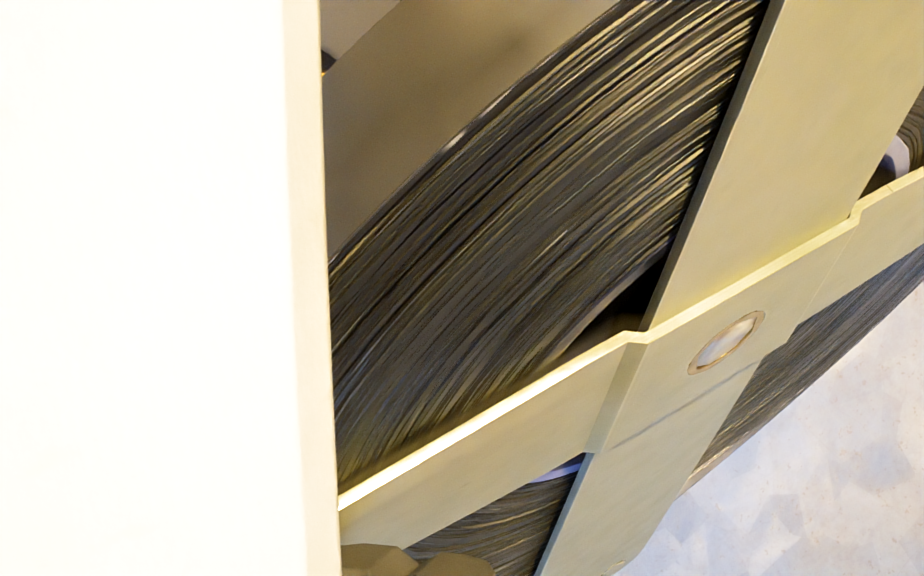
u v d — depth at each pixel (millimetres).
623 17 71
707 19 78
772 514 254
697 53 81
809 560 244
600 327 120
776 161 99
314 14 51
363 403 94
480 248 84
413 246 79
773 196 105
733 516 262
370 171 73
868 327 184
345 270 76
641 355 115
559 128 79
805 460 250
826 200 115
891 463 234
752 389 169
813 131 98
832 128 100
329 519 54
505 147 76
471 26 72
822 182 110
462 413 108
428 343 92
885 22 89
